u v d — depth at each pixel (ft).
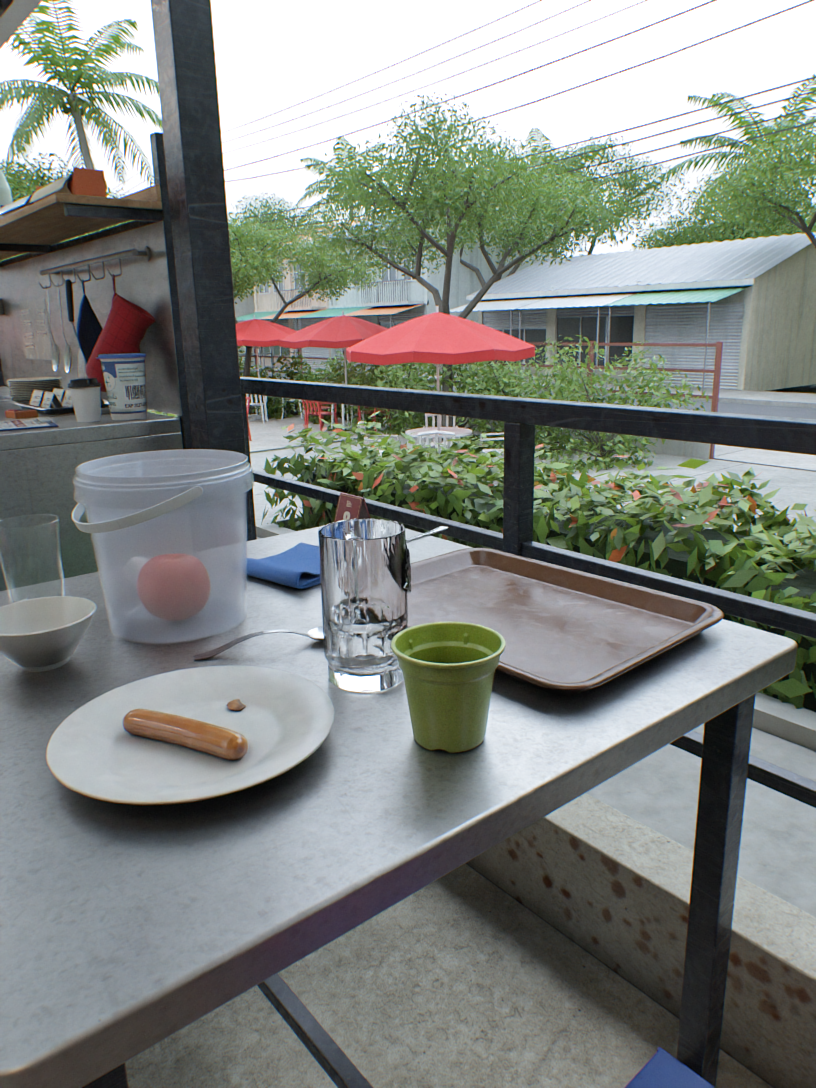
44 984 1.391
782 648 2.735
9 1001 1.357
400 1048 4.042
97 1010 1.335
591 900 4.526
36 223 7.165
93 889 1.625
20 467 6.246
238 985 1.473
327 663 2.693
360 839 1.766
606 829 4.585
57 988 1.382
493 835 1.876
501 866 5.114
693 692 2.427
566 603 3.191
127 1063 3.992
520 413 4.440
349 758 2.098
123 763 2.064
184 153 5.816
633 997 4.317
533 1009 4.255
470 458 11.495
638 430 3.859
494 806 1.876
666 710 2.319
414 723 2.139
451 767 2.045
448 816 1.841
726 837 2.936
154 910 1.563
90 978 1.402
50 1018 1.322
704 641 2.809
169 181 6.058
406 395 5.193
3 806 1.918
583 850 4.502
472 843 1.832
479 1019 4.201
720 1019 3.232
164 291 6.779
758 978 3.745
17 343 10.773
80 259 8.246
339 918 1.606
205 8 5.714
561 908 4.738
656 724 2.259
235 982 1.467
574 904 4.643
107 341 7.022
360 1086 3.235
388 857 1.704
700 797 2.985
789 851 5.489
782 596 7.071
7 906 1.583
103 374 6.816
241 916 1.542
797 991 3.595
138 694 2.382
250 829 1.809
